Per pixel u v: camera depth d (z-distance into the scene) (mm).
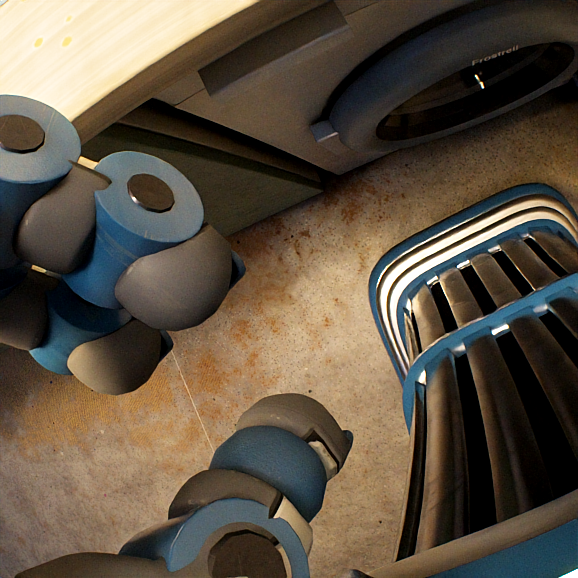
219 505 78
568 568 77
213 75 359
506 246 682
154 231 82
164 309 87
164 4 216
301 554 81
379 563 1183
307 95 509
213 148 549
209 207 751
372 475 1155
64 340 106
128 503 1496
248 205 849
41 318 103
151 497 1451
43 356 113
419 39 403
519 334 381
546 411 282
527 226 713
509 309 440
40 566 69
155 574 67
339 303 1120
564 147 831
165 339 117
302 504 90
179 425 1360
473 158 932
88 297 94
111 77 235
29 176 73
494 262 647
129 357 108
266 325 1204
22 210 77
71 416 1526
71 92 247
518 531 111
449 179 965
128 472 1470
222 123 509
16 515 1767
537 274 498
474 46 379
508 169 903
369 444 1146
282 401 103
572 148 823
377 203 1043
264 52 339
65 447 1565
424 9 359
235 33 224
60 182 78
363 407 1138
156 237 82
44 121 81
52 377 1530
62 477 1601
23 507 1734
